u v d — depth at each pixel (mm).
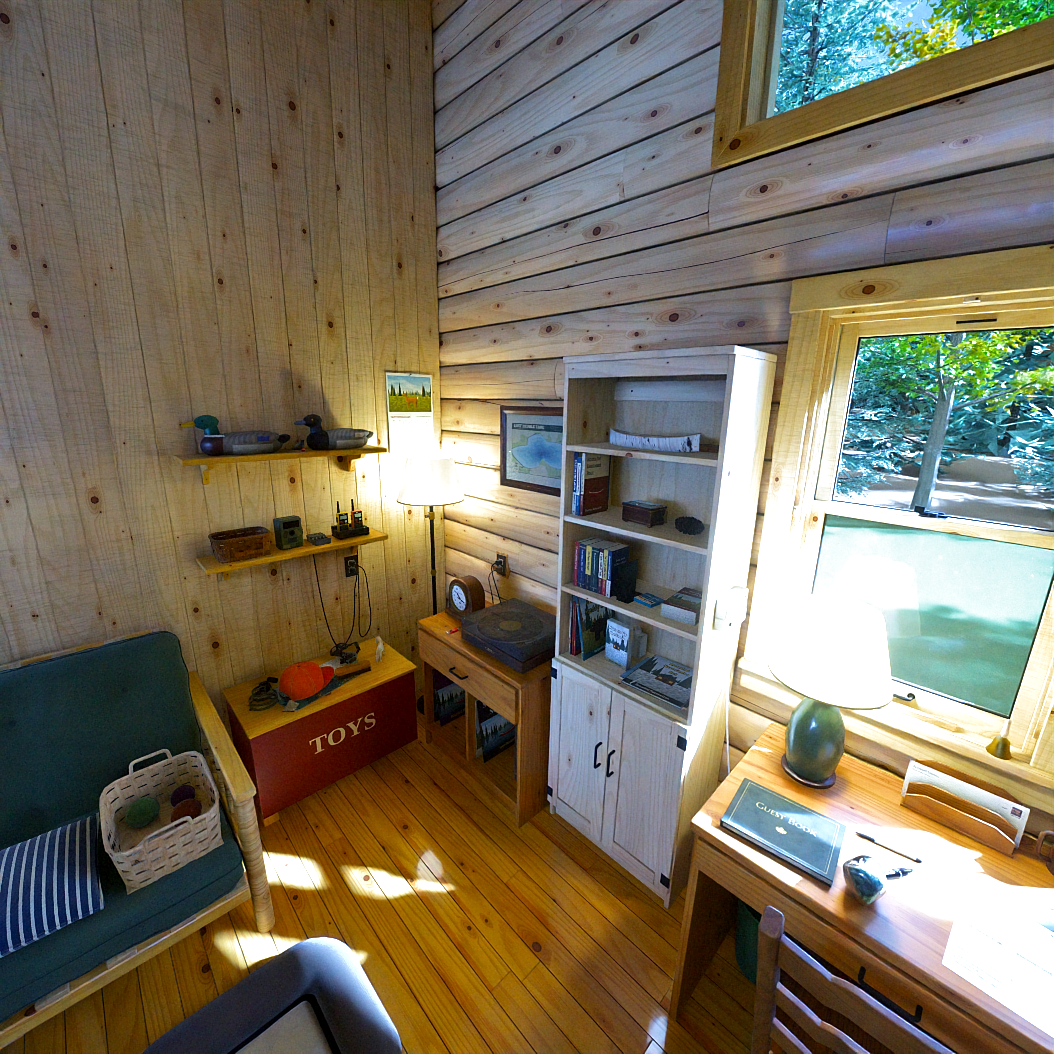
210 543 2055
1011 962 883
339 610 2538
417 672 2984
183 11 1658
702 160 1503
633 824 1742
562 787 2002
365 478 2501
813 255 1331
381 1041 1221
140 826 1477
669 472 1746
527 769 1992
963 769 1248
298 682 2092
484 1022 1375
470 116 2207
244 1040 1301
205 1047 1212
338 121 2082
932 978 863
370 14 2083
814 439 1419
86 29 1501
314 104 2004
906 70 1104
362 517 2530
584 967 1522
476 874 1827
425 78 2311
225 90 1787
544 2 1814
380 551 2644
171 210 1750
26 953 1139
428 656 2317
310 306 2154
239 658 2227
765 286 1445
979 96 1049
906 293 1176
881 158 1185
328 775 2176
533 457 2250
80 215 1584
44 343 1588
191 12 1671
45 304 1569
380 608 2712
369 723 2281
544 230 2020
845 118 1204
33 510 1644
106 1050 1275
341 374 2311
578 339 1968
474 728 2239
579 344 1972
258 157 1905
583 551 1777
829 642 1184
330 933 1604
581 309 1953
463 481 2701
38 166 1493
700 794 1701
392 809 2116
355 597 2590
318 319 2189
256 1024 1292
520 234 2124
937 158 1113
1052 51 937
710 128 1465
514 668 1919
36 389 1593
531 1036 1345
